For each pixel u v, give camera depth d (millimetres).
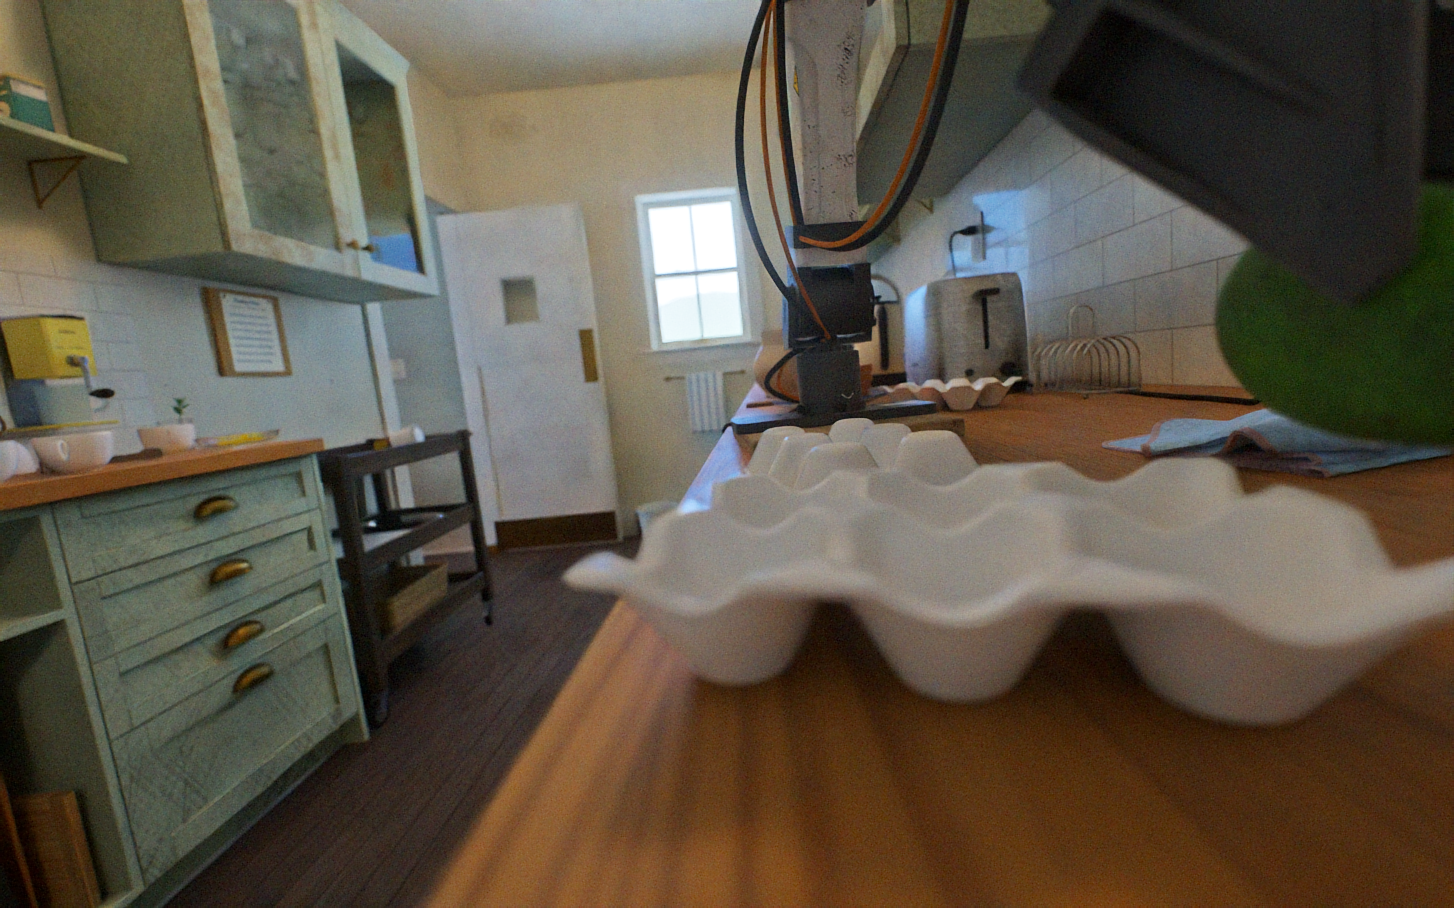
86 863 1031
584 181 3434
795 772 103
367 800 1431
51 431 1353
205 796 1226
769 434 361
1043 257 1078
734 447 557
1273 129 114
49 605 1006
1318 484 251
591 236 3473
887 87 929
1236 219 121
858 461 259
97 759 1042
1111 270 876
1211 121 122
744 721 120
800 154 474
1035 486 173
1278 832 82
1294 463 272
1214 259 678
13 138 1251
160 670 1161
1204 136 124
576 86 3370
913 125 1089
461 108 3379
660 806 98
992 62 877
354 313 2416
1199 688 101
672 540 156
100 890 1073
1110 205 864
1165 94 128
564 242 3302
